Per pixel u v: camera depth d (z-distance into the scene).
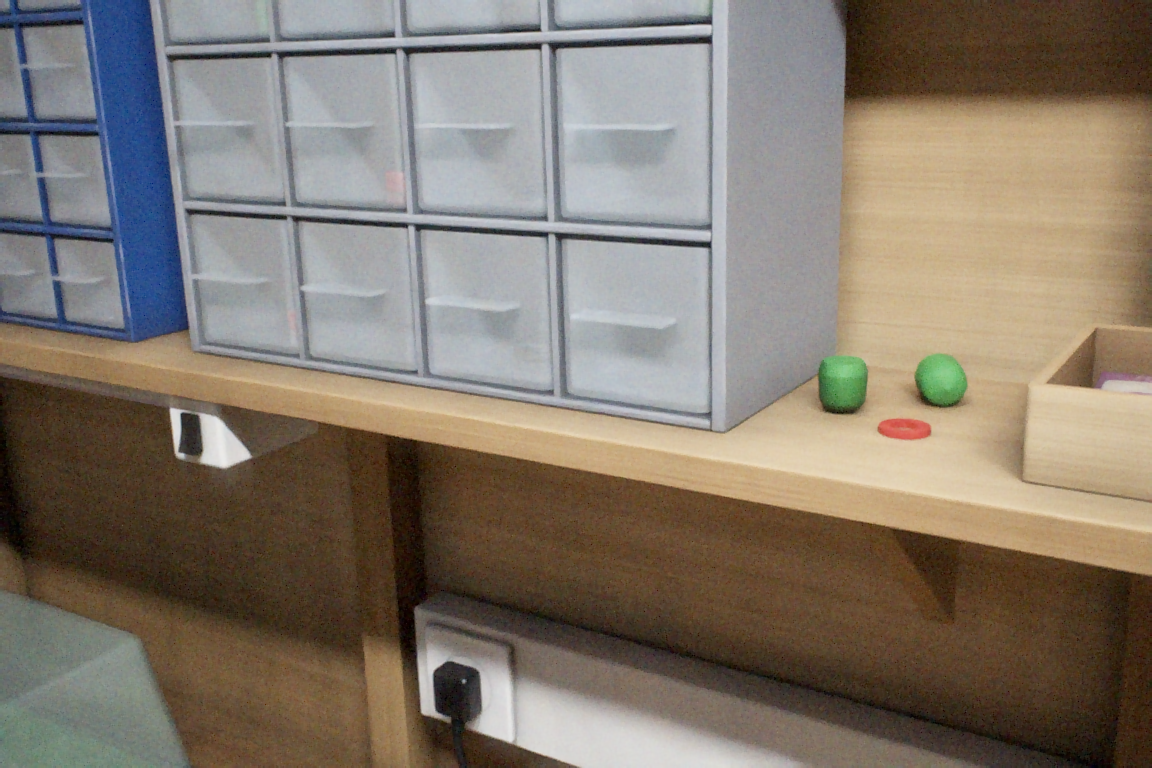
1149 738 0.700
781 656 0.866
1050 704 0.767
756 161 0.604
